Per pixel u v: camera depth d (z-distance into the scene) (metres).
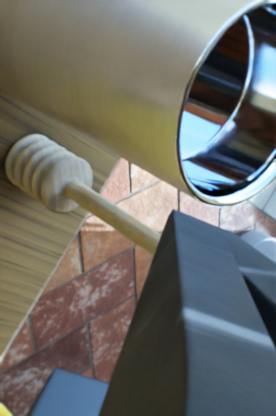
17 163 0.233
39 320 1.427
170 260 0.069
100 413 0.058
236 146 0.172
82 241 1.413
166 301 0.058
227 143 0.174
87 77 0.151
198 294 0.056
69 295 1.457
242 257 0.084
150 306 0.065
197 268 0.065
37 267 0.271
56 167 0.222
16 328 0.277
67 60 0.155
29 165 0.229
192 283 0.058
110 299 1.556
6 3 0.172
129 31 0.143
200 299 0.055
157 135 0.139
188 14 0.136
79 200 0.220
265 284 0.078
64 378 0.113
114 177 1.397
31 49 0.165
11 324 0.274
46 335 1.461
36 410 0.107
